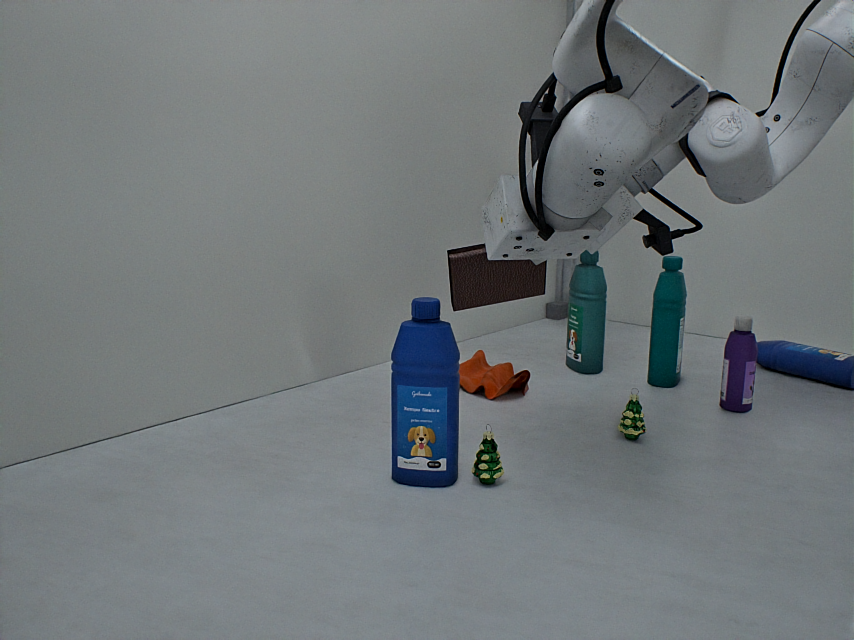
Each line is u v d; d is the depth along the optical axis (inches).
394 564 26.76
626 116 24.29
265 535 28.75
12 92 32.83
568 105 25.14
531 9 61.03
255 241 43.78
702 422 41.62
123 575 25.84
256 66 42.15
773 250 58.06
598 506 31.39
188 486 33.00
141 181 37.98
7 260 33.67
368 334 51.98
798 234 56.68
